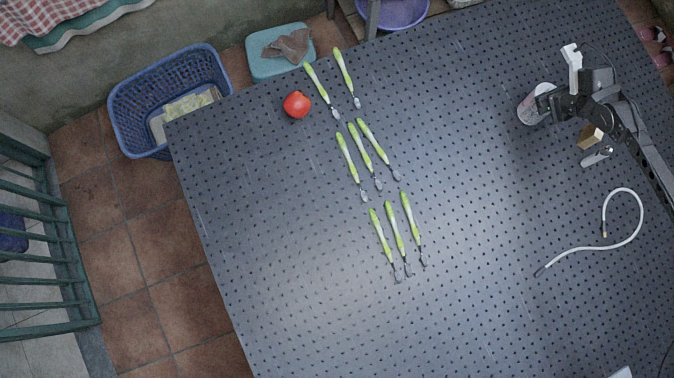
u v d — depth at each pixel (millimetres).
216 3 1605
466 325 1007
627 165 1081
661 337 998
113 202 1810
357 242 1041
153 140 1856
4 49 1215
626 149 1089
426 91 1118
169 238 1785
